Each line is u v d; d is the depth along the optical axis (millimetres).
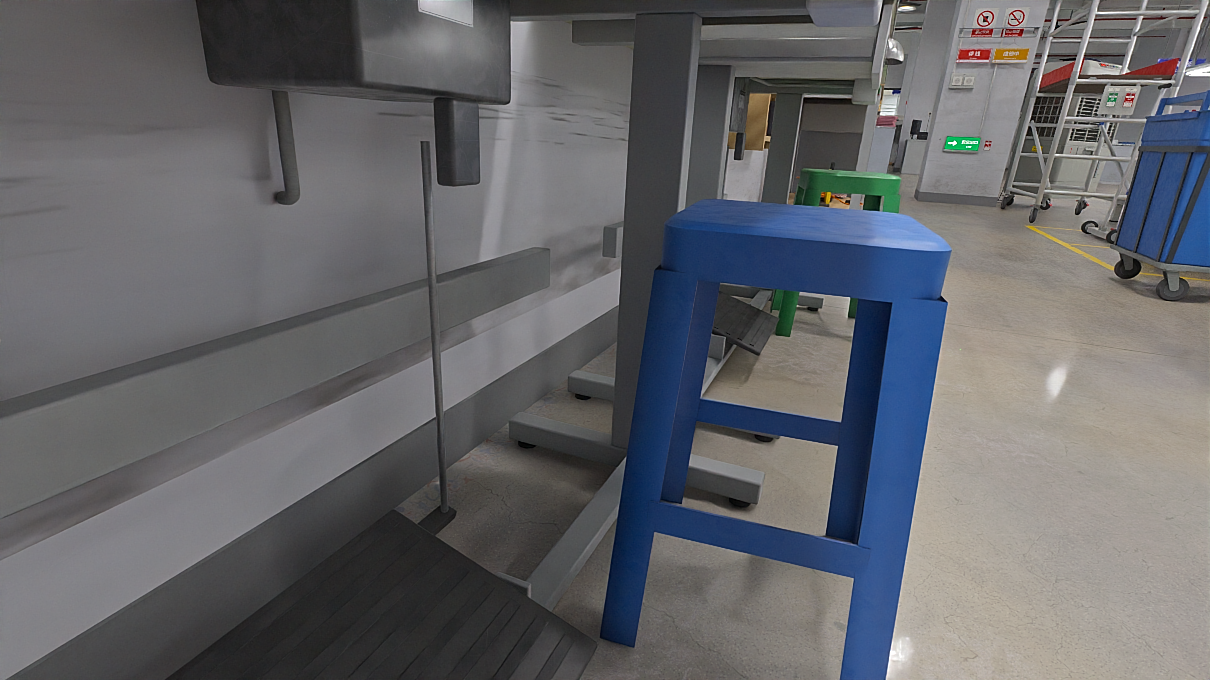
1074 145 5993
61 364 463
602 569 761
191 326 551
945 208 5854
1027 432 1198
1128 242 2663
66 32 431
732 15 736
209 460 591
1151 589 775
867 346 734
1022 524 898
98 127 459
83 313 471
